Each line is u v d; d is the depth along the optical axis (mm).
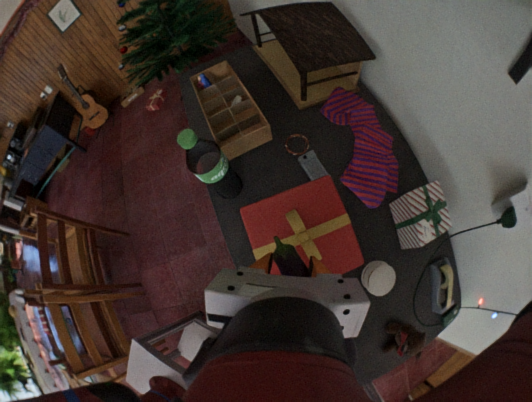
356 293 149
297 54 386
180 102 1622
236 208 511
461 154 287
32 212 509
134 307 1196
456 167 319
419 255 403
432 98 312
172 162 1454
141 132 1609
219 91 570
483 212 244
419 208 346
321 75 573
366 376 326
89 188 1576
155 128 1587
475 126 210
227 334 94
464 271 328
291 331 81
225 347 79
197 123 601
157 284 1226
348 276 428
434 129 357
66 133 1379
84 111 1435
